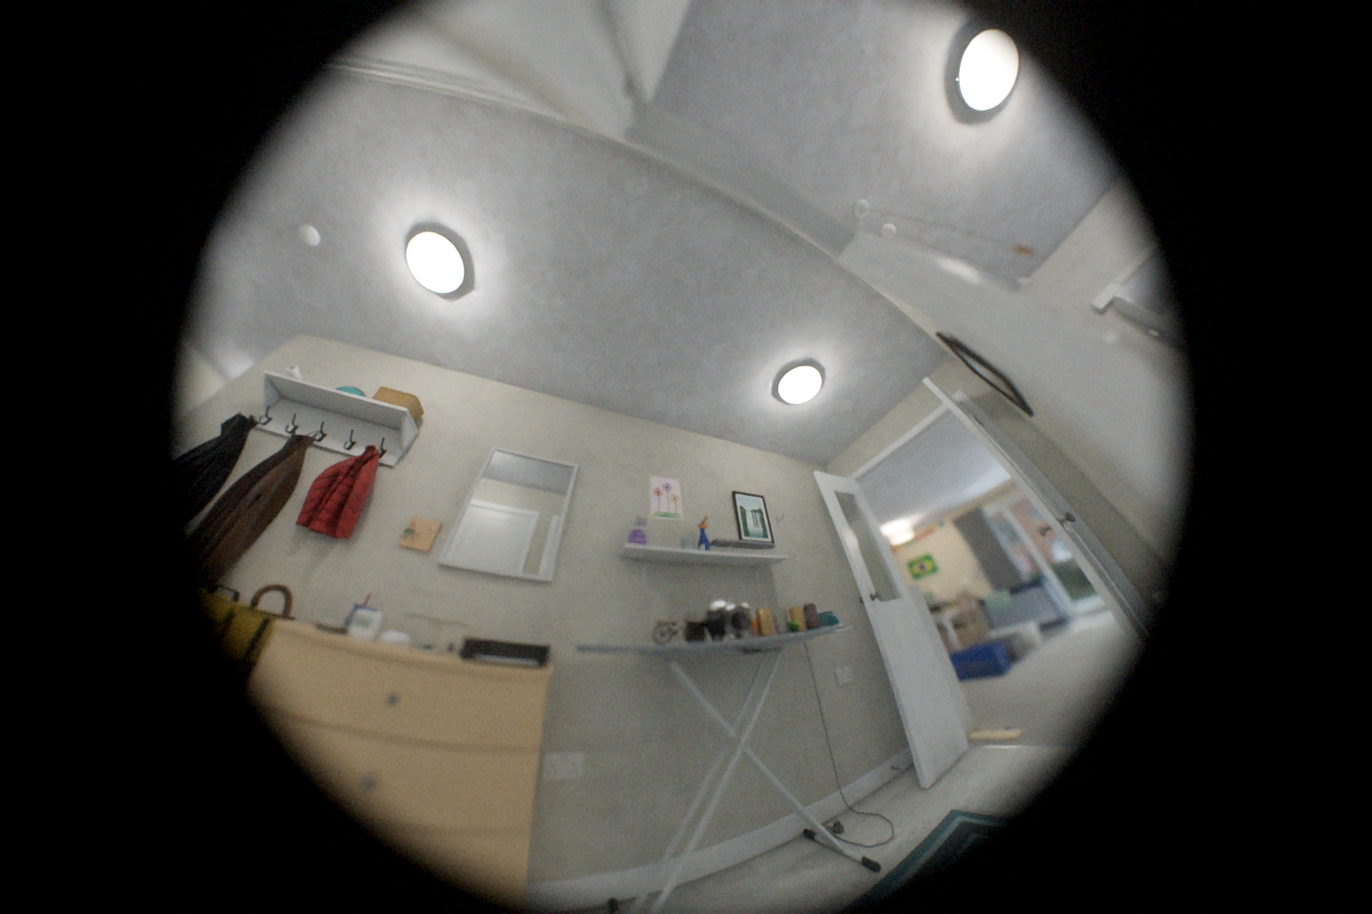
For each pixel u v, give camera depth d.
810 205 0.803
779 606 1.416
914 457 2.650
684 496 1.695
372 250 0.983
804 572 1.648
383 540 0.864
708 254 1.203
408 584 0.820
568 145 0.840
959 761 0.826
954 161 0.830
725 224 1.105
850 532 1.741
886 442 2.046
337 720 0.337
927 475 3.002
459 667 0.534
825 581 1.660
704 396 1.881
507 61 0.255
